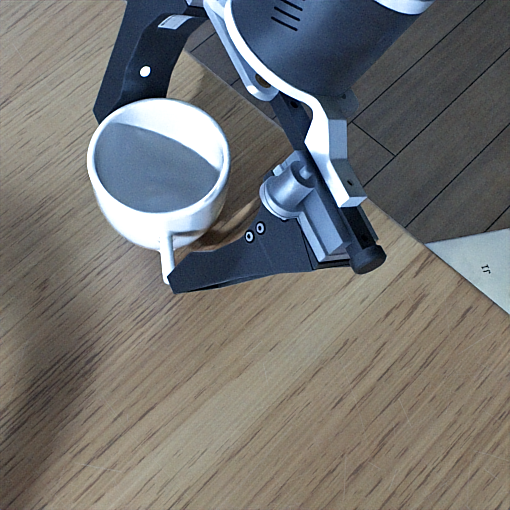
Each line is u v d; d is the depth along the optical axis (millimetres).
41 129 481
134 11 409
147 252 455
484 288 764
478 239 783
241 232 463
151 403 424
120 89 420
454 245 779
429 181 1357
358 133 1385
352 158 1366
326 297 451
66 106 488
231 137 485
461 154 1380
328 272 456
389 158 1370
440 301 453
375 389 433
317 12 322
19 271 447
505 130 1402
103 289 446
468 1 1501
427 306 452
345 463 418
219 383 430
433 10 1489
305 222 348
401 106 1409
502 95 1428
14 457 410
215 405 425
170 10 392
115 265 452
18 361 429
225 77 1413
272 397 429
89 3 516
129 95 424
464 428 428
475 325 449
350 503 411
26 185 467
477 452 423
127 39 414
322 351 439
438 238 1319
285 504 409
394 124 1395
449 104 1416
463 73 1441
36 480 407
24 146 476
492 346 445
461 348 444
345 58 335
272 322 444
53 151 476
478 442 425
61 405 421
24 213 460
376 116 1399
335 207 347
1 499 403
